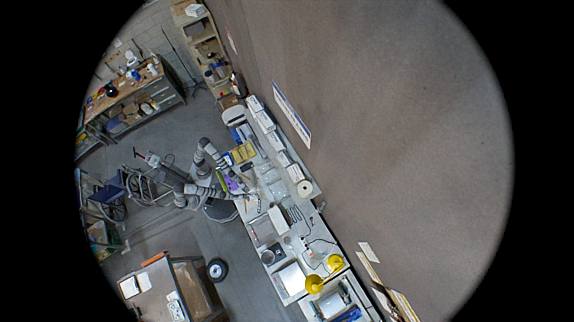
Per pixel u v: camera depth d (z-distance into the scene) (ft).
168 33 10.266
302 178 5.104
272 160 5.628
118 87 9.917
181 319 5.530
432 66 1.006
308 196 5.056
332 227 6.383
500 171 0.885
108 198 8.254
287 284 5.695
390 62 1.267
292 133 4.958
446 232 1.534
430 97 1.124
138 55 10.231
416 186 1.656
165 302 5.780
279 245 6.396
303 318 7.918
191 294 7.295
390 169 1.905
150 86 10.232
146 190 10.493
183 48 11.537
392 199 2.138
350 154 2.558
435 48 0.931
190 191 5.052
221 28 6.881
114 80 10.229
